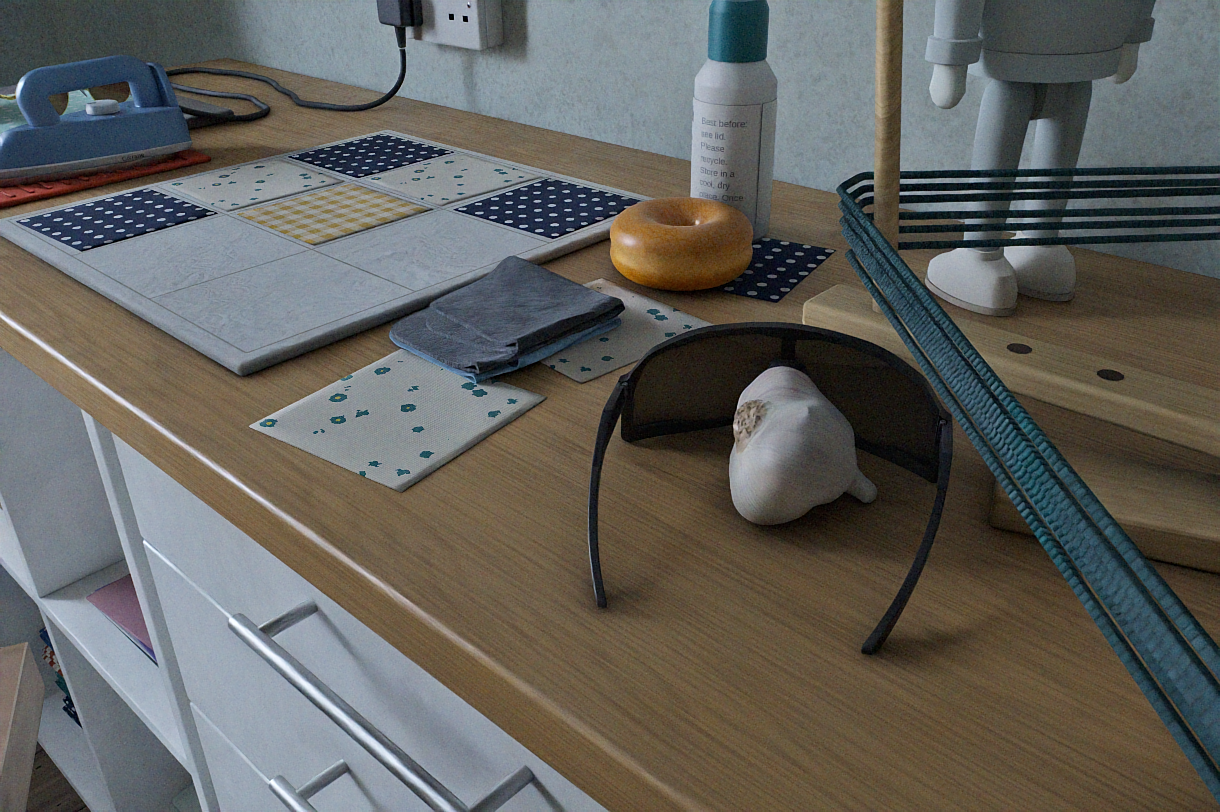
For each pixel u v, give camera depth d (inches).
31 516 40.56
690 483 17.82
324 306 24.19
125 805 48.36
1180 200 26.68
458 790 19.40
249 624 20.28
